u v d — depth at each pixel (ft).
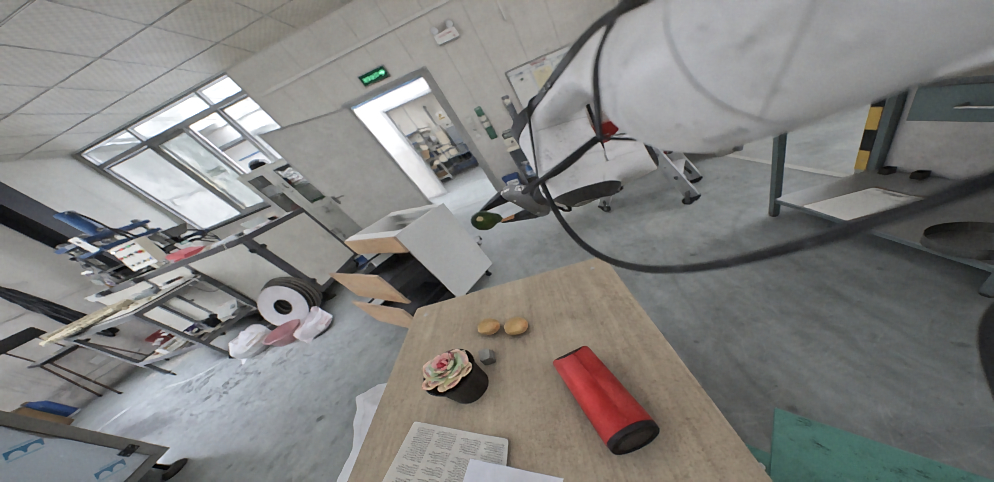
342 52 9.938
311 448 4.396
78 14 5.818
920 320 2.990
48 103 8.126
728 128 0.427
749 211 5.639
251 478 4.307
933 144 3.992
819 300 3.565
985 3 0.214
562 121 1.067
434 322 2.521
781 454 1.349
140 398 8.189
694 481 1.031
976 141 3.609
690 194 6.618
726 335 3.600
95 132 10.812
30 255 9.765
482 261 6.780
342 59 10.112
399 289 5.063
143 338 11.167
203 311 9.671
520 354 1.846
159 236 9.744
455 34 9.663
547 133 1.091
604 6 9.462
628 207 7.676
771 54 0.302
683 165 6.818
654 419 1.249
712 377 3.231
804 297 3.670
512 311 2.262
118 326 10.748
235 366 7.798
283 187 11.850
